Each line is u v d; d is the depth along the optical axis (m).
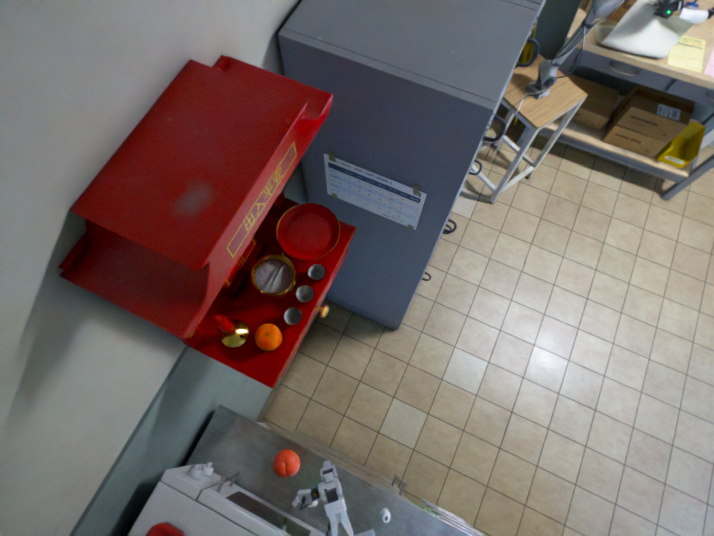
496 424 2.289
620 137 2.543
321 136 1.101
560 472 2.204
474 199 2.769
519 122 2.982
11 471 0.694
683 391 2.342
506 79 0.810
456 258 2.626
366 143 1.043
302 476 1.382
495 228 2.696
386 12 0.875
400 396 2.344
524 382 2.364
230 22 0.732
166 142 0.620
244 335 1.033
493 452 2.240
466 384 2.363
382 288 1.923
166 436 1.217
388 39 0.848
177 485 1.133
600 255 2.626
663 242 2.653
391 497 1.358
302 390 2.360
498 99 0.794
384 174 1.126
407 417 2.305
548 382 2.363
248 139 0.621
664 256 2.620
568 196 2.772
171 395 1.136
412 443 2.259
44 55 0.470
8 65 0.441
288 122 0.631
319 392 2.355
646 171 2.639
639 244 2.651
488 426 2.285
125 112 0.605
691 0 2.155
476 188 2.798
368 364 2.406
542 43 2.746
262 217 0.666
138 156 0.612
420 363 2.406
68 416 0.769
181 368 1.124
